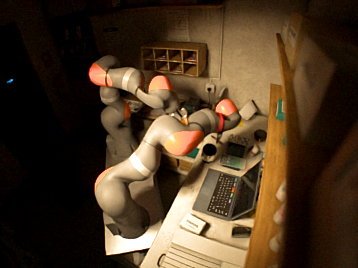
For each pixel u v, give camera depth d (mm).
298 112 323
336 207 123
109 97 1110
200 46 1392
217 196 1093
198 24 1375
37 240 1654
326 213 137
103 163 2527
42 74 2092
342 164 134
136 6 1438
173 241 764
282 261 147
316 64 247
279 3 1029
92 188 2216
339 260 92
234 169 1255
